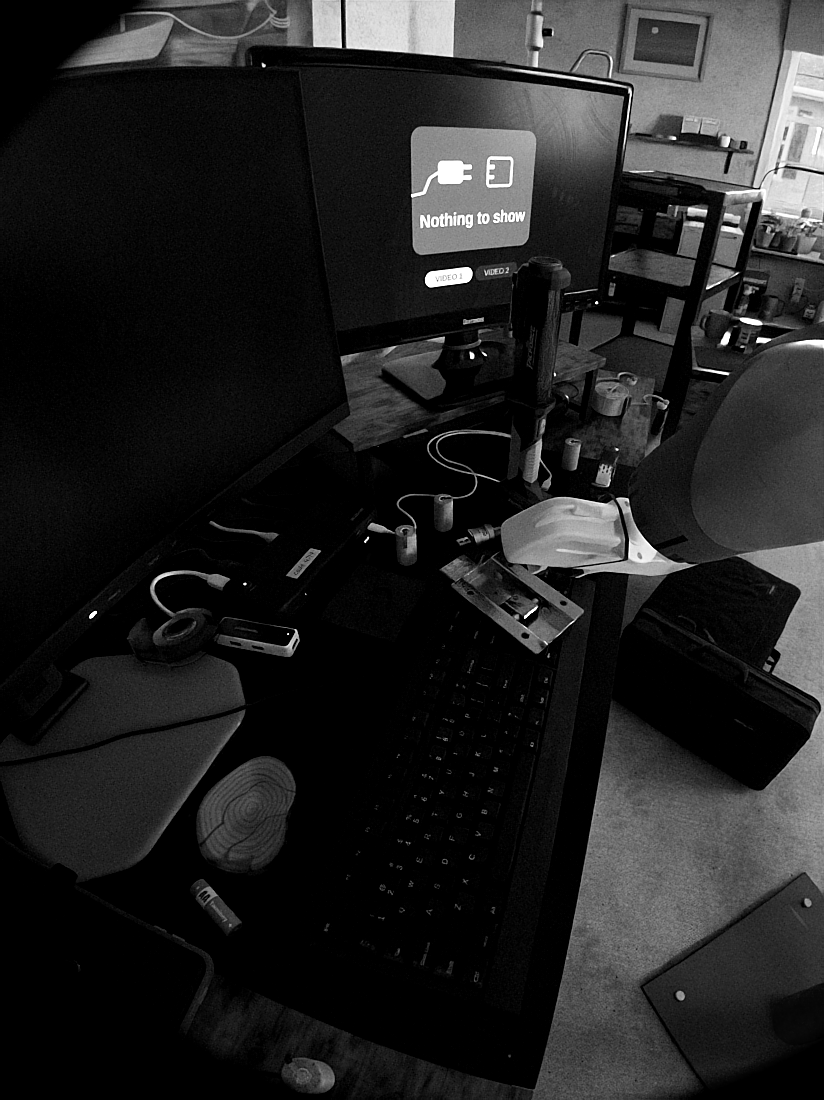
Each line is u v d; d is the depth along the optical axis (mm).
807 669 1509
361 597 636
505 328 1012
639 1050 808
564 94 702
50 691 475
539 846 424
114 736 467
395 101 585
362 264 671
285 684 544
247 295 484
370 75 554
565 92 701
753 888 1042
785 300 3909
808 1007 738
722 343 1898
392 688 549
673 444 390
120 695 502
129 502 413
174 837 414
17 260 290
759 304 3828
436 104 614
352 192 615
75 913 326
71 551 370
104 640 565
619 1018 854
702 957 928
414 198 664
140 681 517
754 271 3703
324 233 622
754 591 1388
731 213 3676
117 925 327
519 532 443
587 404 1008
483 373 844
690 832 1138
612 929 979
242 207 451
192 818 429
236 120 416
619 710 1380
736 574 1436
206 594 631
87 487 375
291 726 507
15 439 316
